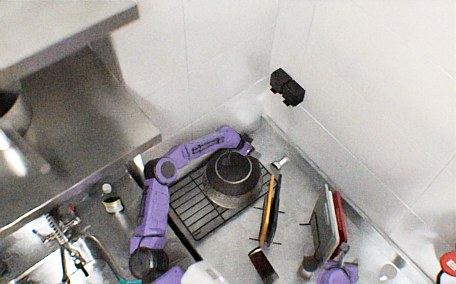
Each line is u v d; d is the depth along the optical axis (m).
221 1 1.433
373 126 1.574
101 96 1.254
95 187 2.011
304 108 1.877
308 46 1.638
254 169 1.976
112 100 1.248
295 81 1.819
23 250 1.897
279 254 1.910
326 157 1.936
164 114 1.662
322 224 1.773
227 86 1.813
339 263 1.373
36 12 0.818
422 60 1.254
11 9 0.820
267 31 1.725
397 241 1.827
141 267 1.406
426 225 1.621
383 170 1.658
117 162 1.157
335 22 1.458
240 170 1.955
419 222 1.645
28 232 1.916
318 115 1.819
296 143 2.087
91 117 1.216
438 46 1.188
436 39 1.182
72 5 0.830
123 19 0.844
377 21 1.313
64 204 1.947
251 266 1.881
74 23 0.805
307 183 2.093
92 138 1.180
